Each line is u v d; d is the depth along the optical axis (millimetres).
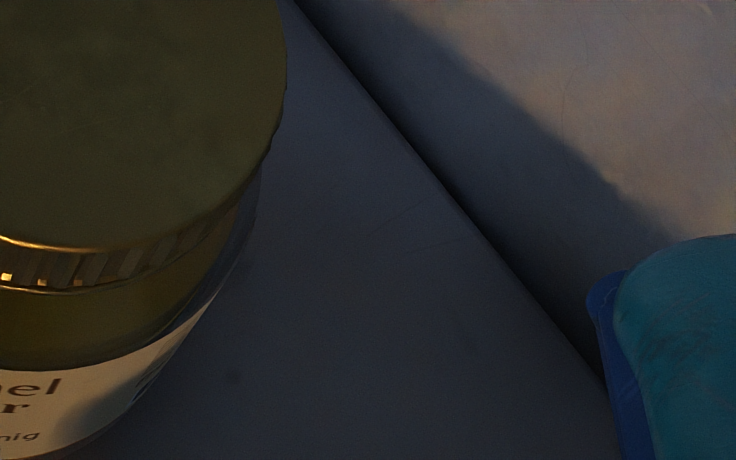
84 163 254
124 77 260
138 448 347
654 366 114
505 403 373
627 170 350
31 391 286
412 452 363
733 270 118
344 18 394
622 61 334
